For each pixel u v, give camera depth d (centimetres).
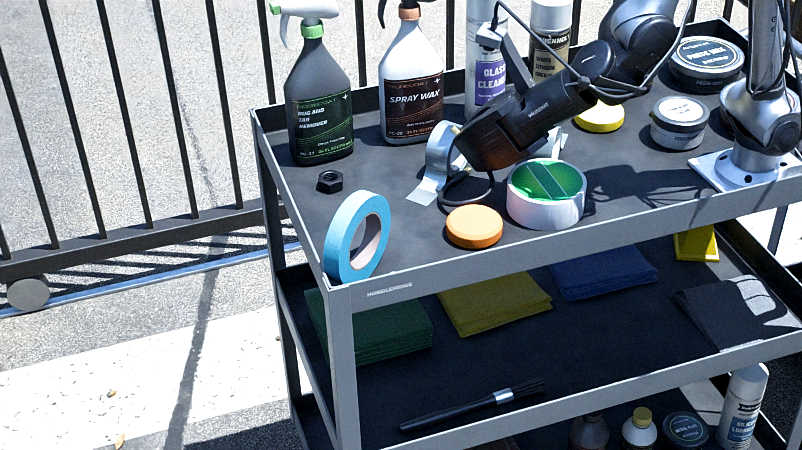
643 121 169.2
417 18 153.6
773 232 226.4
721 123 166.9
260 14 229.4
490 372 172.7
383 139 166.9
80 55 357.6
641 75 135.3
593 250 143.3
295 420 206.7
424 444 156.4
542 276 191.3
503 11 157.4
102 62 353.4
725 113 164.9
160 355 243.4
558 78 138.4
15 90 340.1
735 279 186.9
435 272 135.8
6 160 308.4
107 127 321.3
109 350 245.1
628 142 164.6
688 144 161.3
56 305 257.3
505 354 175.9
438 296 187.2
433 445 157.3
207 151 309.7
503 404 167.1
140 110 328.7
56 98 335.6
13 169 304.7
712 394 212.8
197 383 236.2
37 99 335.4
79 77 345.8
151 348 245.3
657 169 158.7
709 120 169.0
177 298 258.9
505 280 188.9
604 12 373.6
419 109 161.5
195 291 260.7
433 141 154.3
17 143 315.4
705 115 160.4
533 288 187.0
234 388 234.7
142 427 226.3
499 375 172.1
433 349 177.2
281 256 185.8
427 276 135.8
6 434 225.7
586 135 166.4
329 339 138.7
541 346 177.2
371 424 164.5
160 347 245.5
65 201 291.7
